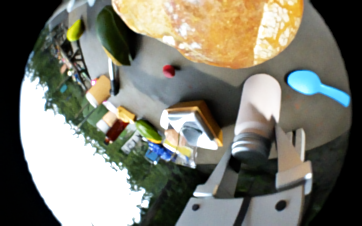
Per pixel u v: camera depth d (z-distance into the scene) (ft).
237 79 0.554
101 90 1.325
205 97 0.768
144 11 0.187
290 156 0.190
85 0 0.338
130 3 0.175
